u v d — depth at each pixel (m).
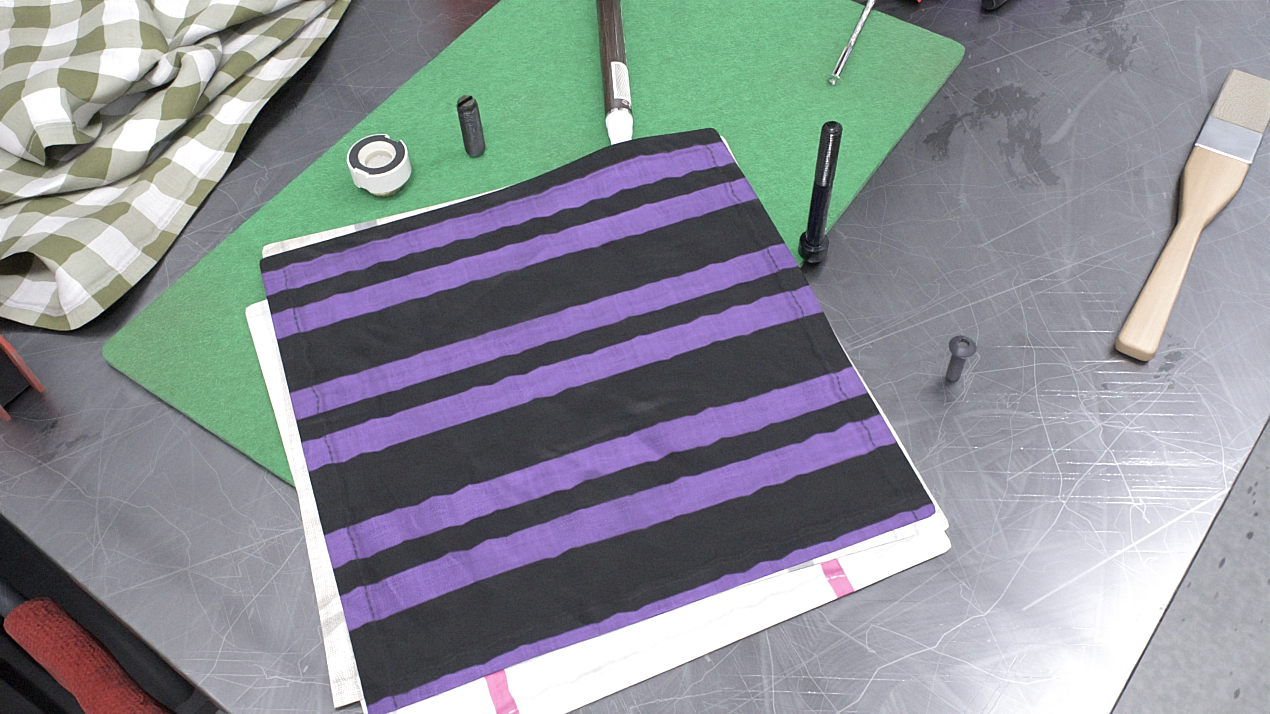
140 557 0.440
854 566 0.430
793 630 0.418
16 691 1.070
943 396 0.475
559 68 0.587
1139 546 0.435
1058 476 0.452
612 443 0.455
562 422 0.461
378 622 0.418
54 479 0.461
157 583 0.434
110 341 0.494
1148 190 0.537
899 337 0.492
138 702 0.503
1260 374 0.478
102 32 0.564
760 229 0.517
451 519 0.437
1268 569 1.402
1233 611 1.372
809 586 0.426
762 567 0.428
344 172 0.549
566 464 0.450
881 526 0.436
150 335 0.496
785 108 0.567
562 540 0.431
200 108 0.571
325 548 0.434
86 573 0.437
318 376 0.476
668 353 0.479
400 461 0.452
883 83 0.576
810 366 0.479
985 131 0.561
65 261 0.493
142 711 0.500
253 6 0.598
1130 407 0.470
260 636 0.421
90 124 0.566
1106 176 0.543
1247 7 0.610
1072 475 0.452
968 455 0.458
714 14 0.609
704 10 0.611
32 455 0.467
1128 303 0.500
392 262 0.510
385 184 0.525
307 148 0.564
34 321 0.503
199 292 0.509
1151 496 0.446
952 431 0.465
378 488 0.445
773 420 0.464
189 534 0.446
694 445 0.455
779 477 0.449
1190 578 1.397
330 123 0.574
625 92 0.559
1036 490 0.449
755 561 0.429
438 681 0.405
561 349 0.481
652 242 0.514
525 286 0.501
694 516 0.440
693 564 0.429
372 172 0.522
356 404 0.468
